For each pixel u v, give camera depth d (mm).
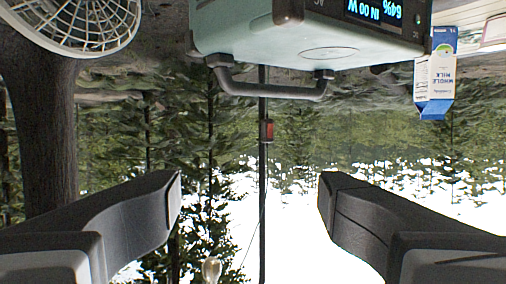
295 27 322
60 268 54
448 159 8864
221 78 453
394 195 107
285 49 421
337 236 114
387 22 411
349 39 374
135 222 104
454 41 813
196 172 3989
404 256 60
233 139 4017
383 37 404
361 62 526
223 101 3810
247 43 387
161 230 113
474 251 60
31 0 366
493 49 783
